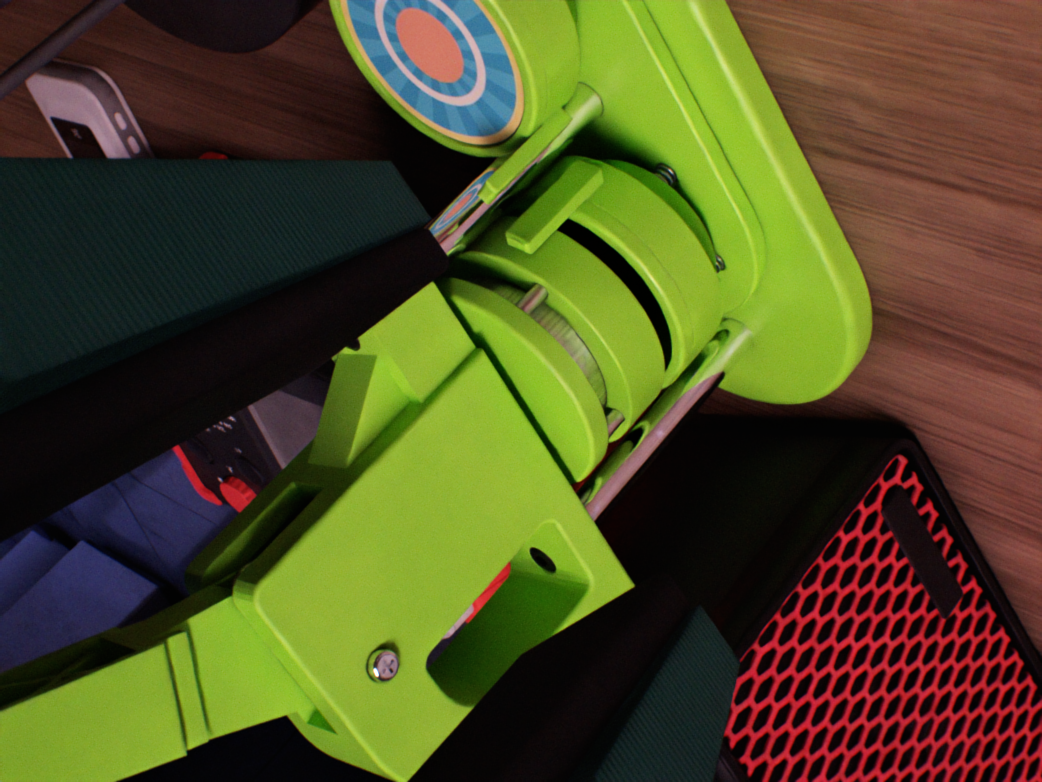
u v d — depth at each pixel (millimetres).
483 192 482
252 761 3684
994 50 438
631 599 66
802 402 579
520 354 482
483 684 501
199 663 444
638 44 495
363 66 519
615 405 507
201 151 767
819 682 552
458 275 515
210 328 53
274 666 459
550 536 510
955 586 579
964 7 435
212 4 604
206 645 446
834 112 491
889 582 562
